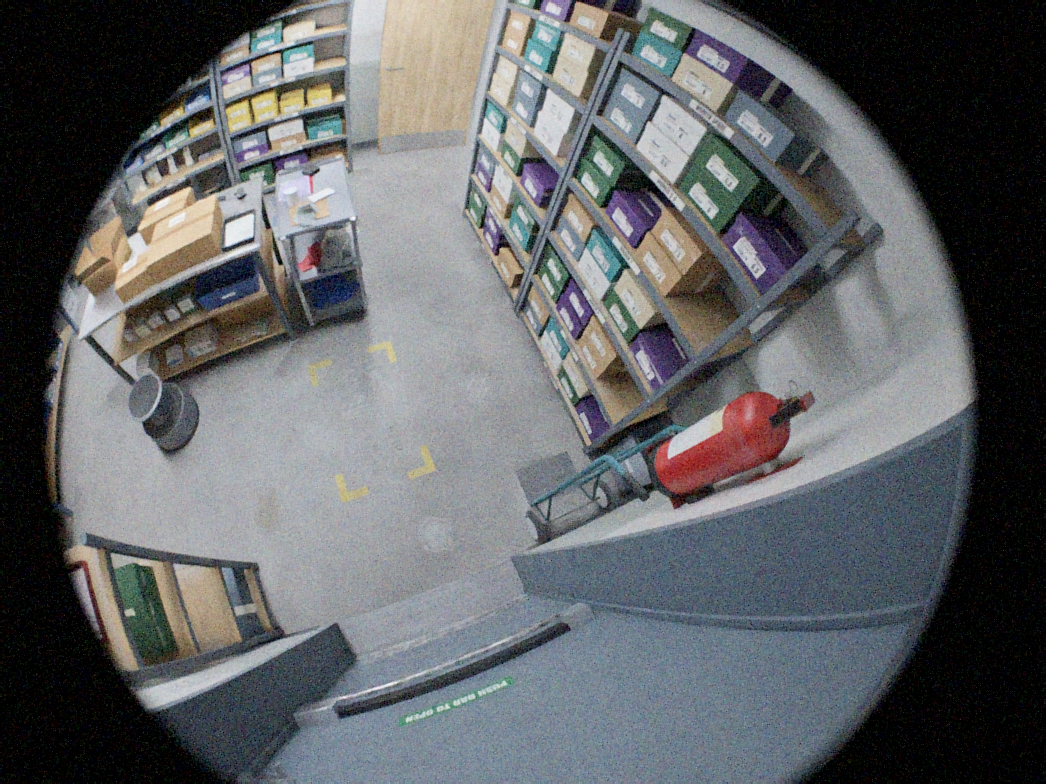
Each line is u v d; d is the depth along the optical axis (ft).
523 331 8.582
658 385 5.257
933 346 1.732
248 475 6.168
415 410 7.376
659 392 5.157
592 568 3.530
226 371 6.749
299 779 1.344
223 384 6.639
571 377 7.472
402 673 3.731
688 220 3.654
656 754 1.037
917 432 0.847
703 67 2.430
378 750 1.791
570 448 7.767
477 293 8.724
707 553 1.953
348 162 9.476
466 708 2.258
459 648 4.168
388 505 6.613
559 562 4.363
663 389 5.061
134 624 2.183
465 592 6.321
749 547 1.635
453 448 7.262
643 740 1.180
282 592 5.582
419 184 9.900
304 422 6.796
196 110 4.730
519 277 8.406
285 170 5.710
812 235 3.345
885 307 2.736
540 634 3.338
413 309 8.211
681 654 1.832
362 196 9.310
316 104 6.967
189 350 5.973
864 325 3.102
